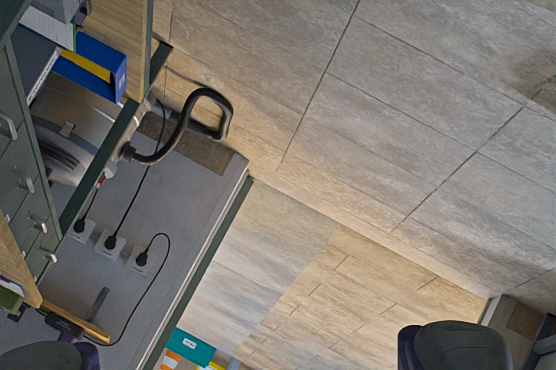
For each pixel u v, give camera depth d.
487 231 4.164
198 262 4.798
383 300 5.796
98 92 3.858
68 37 3.184
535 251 4.111
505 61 2.962
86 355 0.165
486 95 3.189
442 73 3.198
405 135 3.726
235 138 4.599
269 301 7.197
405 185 4.145
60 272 4.613
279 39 3.524
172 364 10.489
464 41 2.972
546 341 4.501
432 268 4.899
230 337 9.251
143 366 4.708
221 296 7.828
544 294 4.494
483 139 3.462
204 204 4.717
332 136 4.055
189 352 10.159
